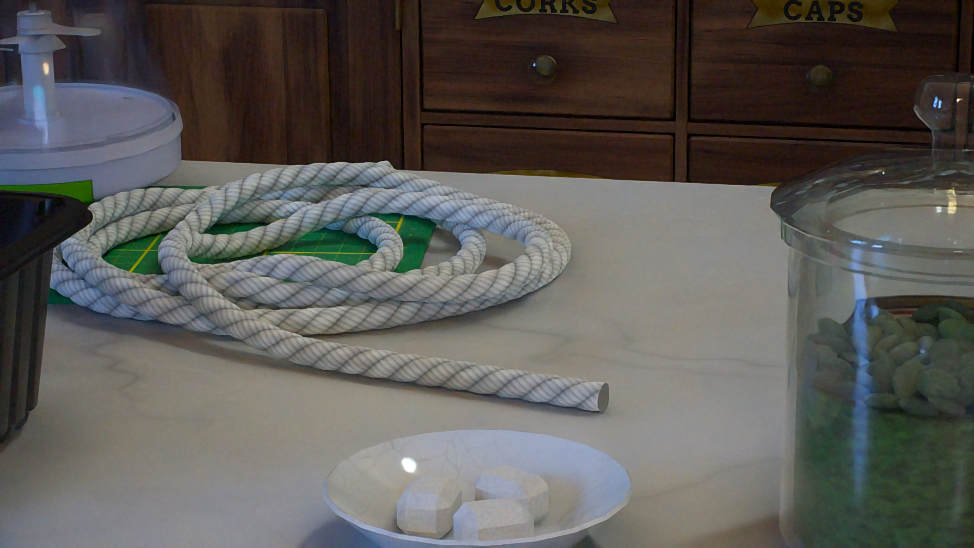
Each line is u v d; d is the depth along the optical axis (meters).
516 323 0.902
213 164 1.149
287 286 0.896
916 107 2.305
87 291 0.914
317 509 0.724
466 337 0.886
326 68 2.427
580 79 2.369
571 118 2.384
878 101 2.311
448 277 0.897
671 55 2.343
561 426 0.793
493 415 0.803
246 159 2.471
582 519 0.689
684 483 0.742
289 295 0.896
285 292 0.895
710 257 0.986
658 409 0.808
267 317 0.882
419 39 2.396
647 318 0.906
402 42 2.398
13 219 0.796
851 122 2.322
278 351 0.853
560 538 0.654
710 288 0.943
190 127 2.475
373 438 0.783
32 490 0.741
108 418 0.804
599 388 0.801
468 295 0.897
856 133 2.326
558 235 0.983
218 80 2.454
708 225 1.034
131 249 0.995
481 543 0.645
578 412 0.806
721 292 0.938
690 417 0.800
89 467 0.760
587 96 2.372
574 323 0.901
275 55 2.433
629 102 2.364
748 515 0.717
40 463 0.764
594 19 2.348
